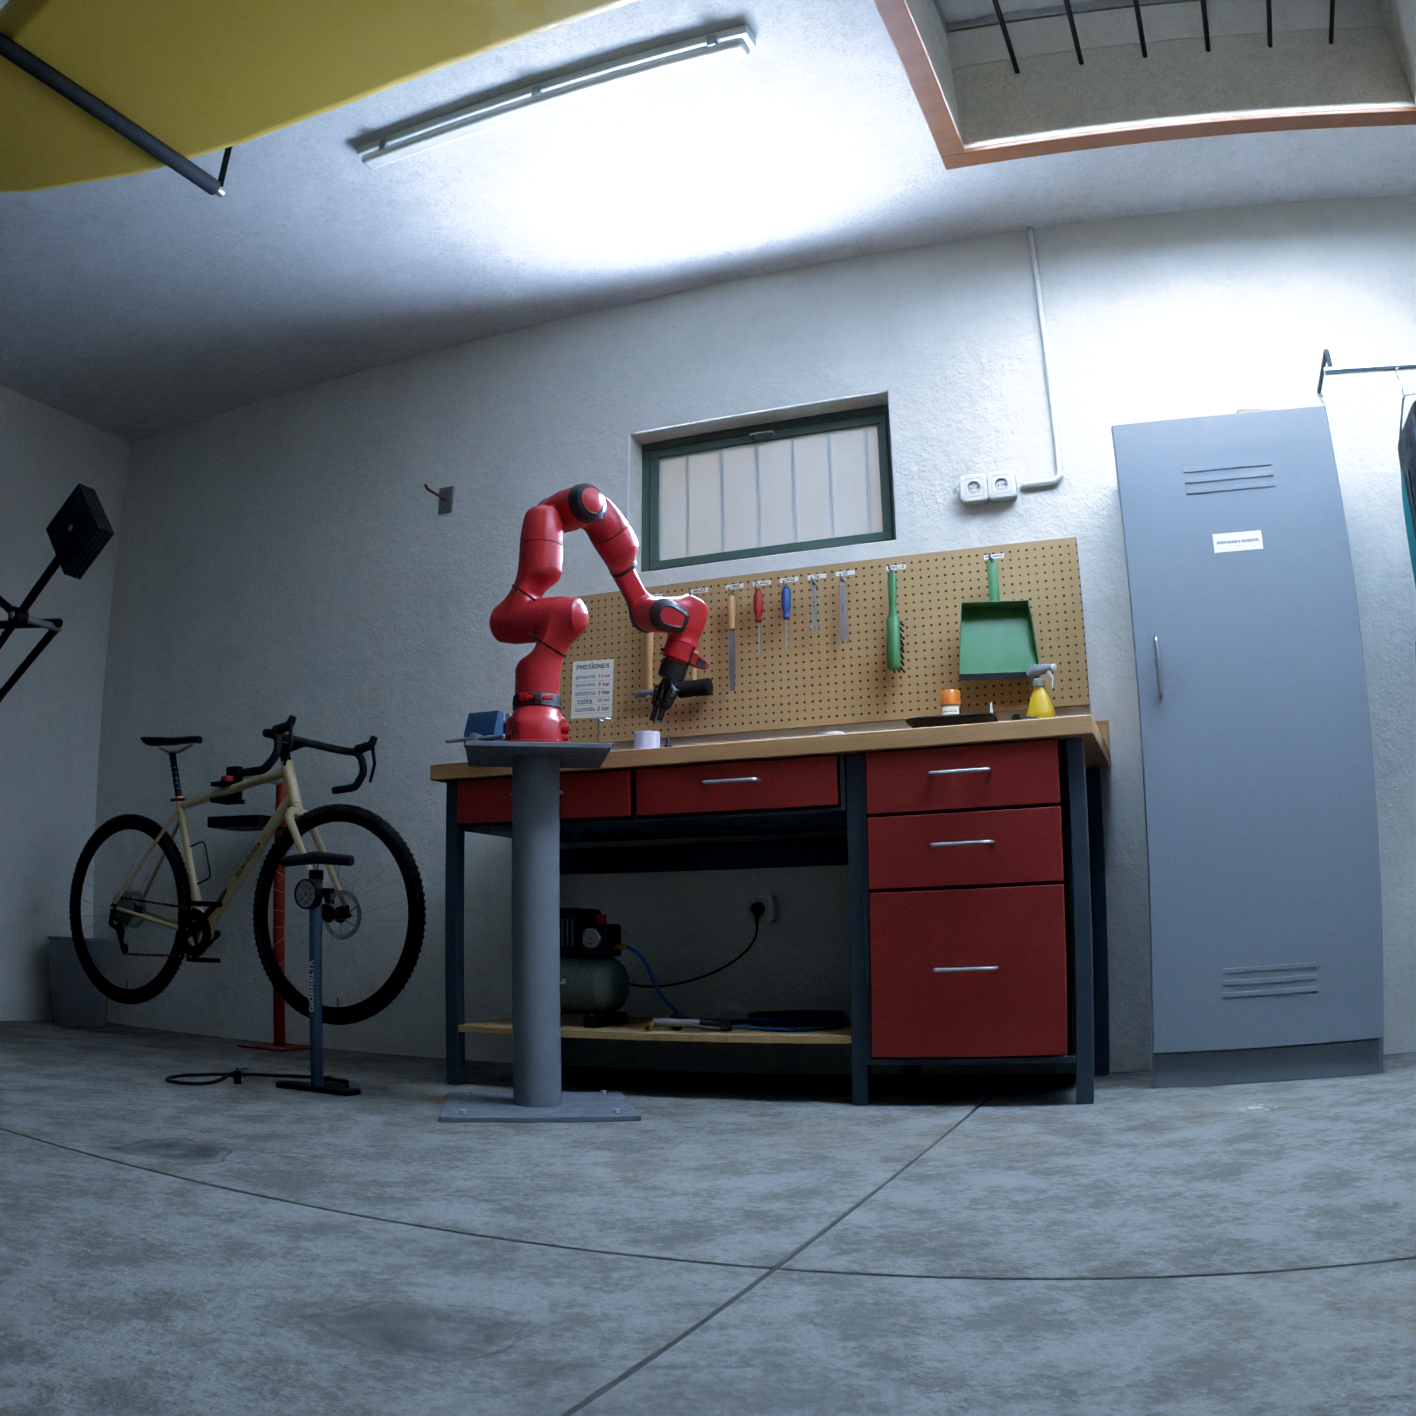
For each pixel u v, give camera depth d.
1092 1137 2.193
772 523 3.955
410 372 4.504
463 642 4.200
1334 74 2.853
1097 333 3.534
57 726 4.640
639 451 4.153
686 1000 3.692
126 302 3.868
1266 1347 0.934
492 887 4.005
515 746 2.787
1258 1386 0.842
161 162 2.545
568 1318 1.181
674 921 3.747
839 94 3.013
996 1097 2.855
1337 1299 1.030
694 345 4.049
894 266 3.821
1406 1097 2.186
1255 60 2.950
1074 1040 2.709
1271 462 2.901
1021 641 3.432
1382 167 3.076
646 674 3.852
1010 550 3.522
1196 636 2.917
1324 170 3.149
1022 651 3.421
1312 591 2.820
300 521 4.591
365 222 3.557
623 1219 1.661
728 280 4.036
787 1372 1.012
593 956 3.336
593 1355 1.061
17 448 4.451
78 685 4.768
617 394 4.130
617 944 3.320
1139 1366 0.944
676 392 4.044
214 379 4.563
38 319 3.882
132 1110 2.387
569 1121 2.607
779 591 3.773
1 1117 2.067
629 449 4.079
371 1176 1.908
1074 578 3.438
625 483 4.059
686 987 3.699
